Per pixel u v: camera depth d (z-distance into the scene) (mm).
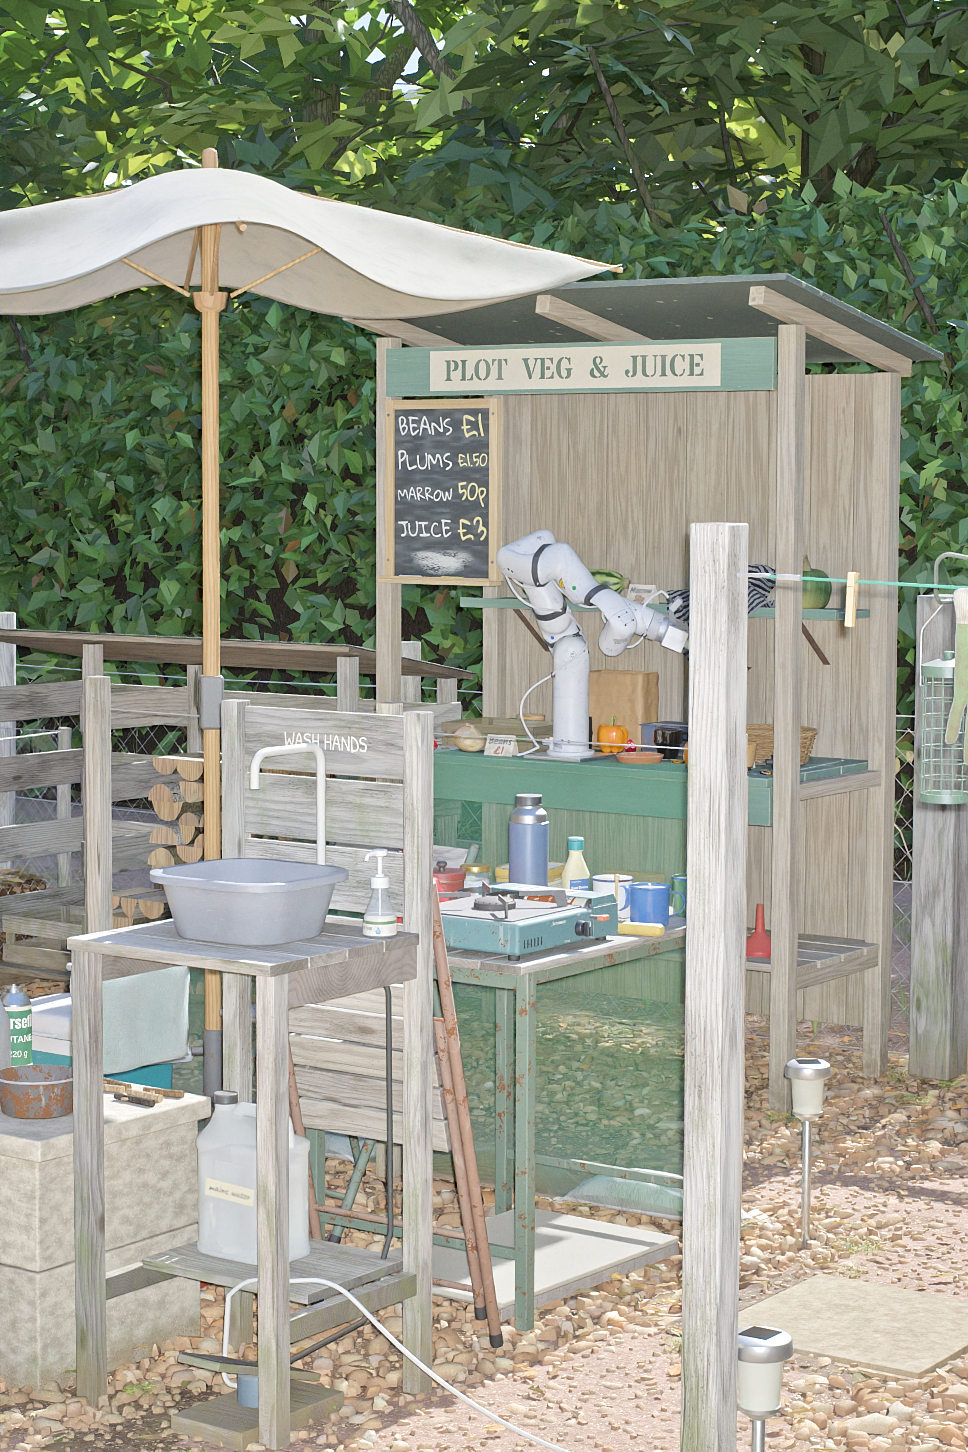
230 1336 5178
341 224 6139
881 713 7399
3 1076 5105
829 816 7568
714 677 3846
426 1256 4922
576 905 5350
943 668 4157
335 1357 5138
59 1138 4890
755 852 7710
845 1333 5221
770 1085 7093
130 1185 5075
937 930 7419
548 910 5287
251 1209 4880
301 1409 4722
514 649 8133
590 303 7195
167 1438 4656
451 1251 5652
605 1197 6109
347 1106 5170
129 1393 4881
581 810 8035
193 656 8547
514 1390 4914
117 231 5847
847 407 7451
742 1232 5984
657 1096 7304
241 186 5870
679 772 7159
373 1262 4913
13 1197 4916
